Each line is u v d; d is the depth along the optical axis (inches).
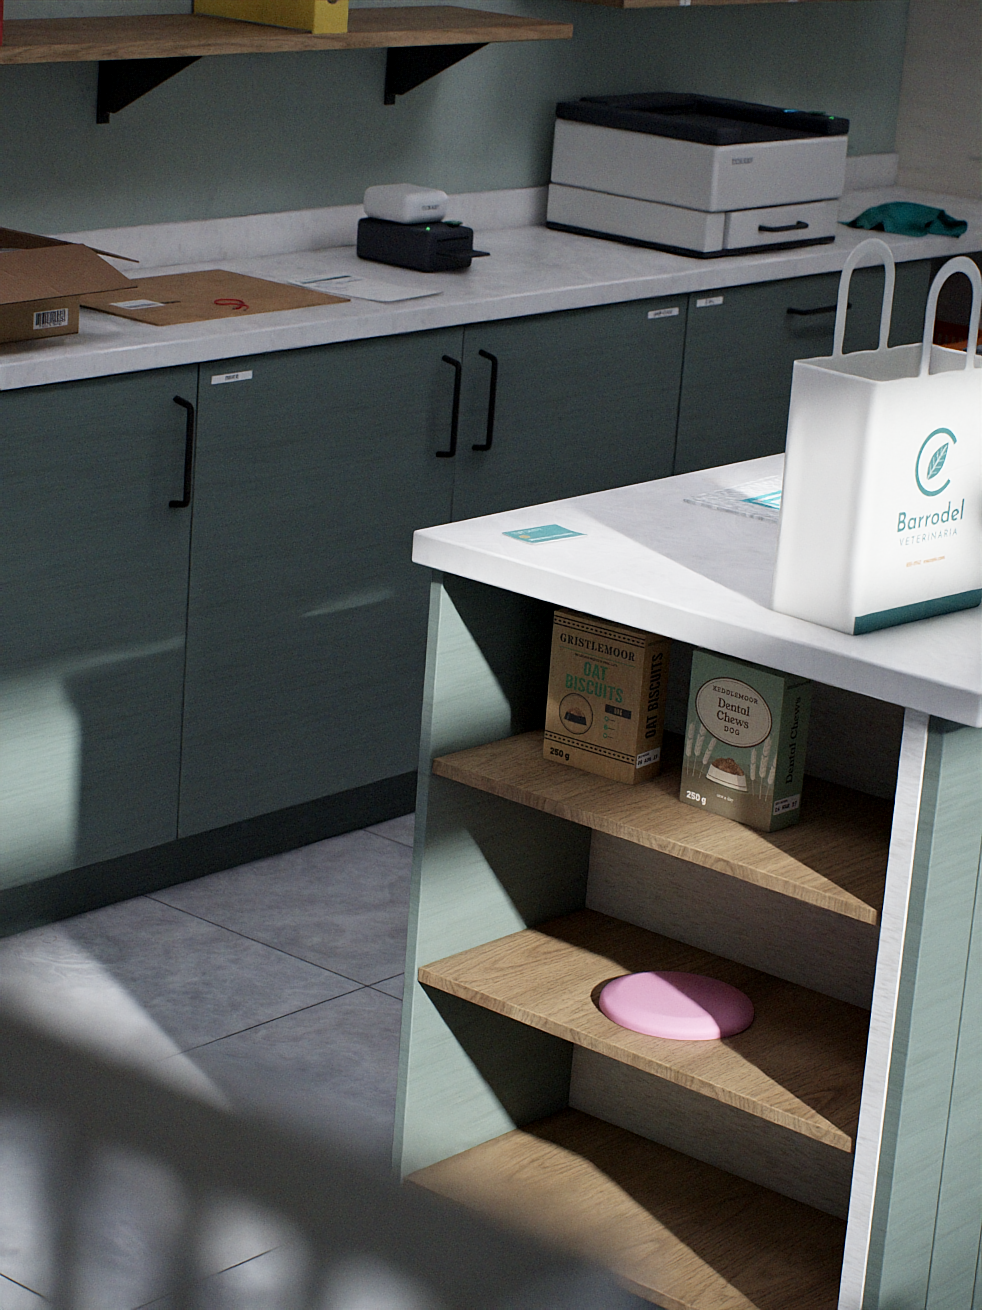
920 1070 134.83
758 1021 148.06
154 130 208.34
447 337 206.60
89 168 204.86
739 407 232.95
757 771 141.82
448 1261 12.75
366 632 207.43
